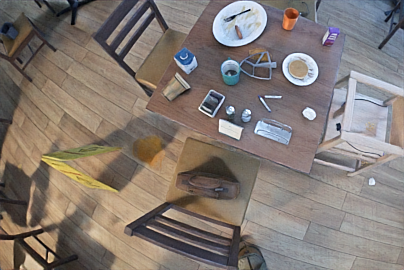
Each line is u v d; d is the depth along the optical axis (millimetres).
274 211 1474
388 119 1772
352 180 1572
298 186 1548
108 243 1282
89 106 1678
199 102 968
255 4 1166
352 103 1039
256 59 1060
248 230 1415
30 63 1797
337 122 1224
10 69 1754
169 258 1294
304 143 924
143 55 1882
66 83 1741
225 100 978
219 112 956
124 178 1490
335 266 1315
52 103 1658
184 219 1417
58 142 1534
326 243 1388
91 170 1484
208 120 941
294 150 911
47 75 1758
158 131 1645
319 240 1397
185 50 956
